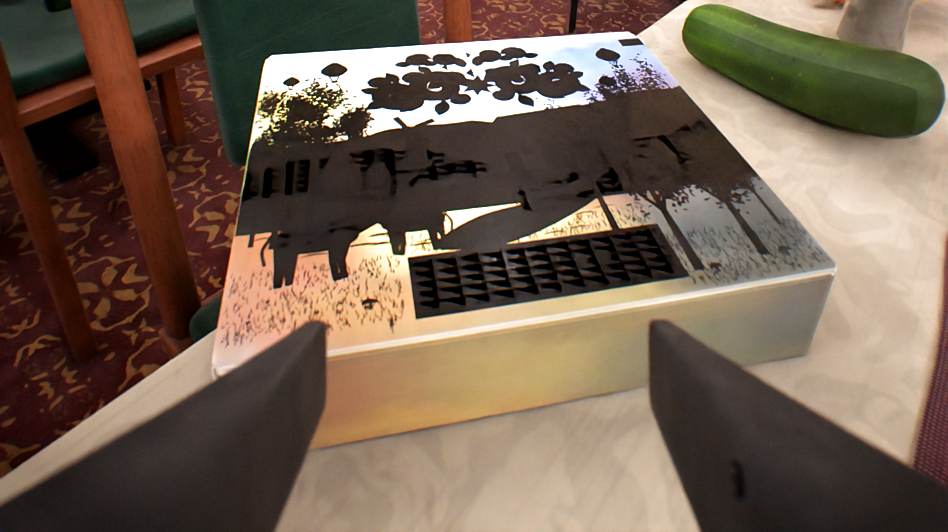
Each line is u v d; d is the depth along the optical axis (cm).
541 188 25.4
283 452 9.0
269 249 22.0
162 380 21.9
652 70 33.9
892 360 23.7
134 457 7.1
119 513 6.1
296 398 9.7
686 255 22.5
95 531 5.9
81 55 95.0
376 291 20.6
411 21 72.2
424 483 19.4
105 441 20.1
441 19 216.9
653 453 20.4
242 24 56.2
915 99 31.7
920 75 32.1
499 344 19.9
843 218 30.4
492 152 27.3
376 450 20.2
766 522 6.6
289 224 23.1
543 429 21.0
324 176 25.5
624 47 36.1
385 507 18.8
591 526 18.5
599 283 21.3
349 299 20.3
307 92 30.7
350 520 18.4
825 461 7.0
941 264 28.0
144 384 21.8
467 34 80.0
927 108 31.8
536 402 21.4
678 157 27.5
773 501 6.6
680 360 9.8
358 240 22.6
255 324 19.4
